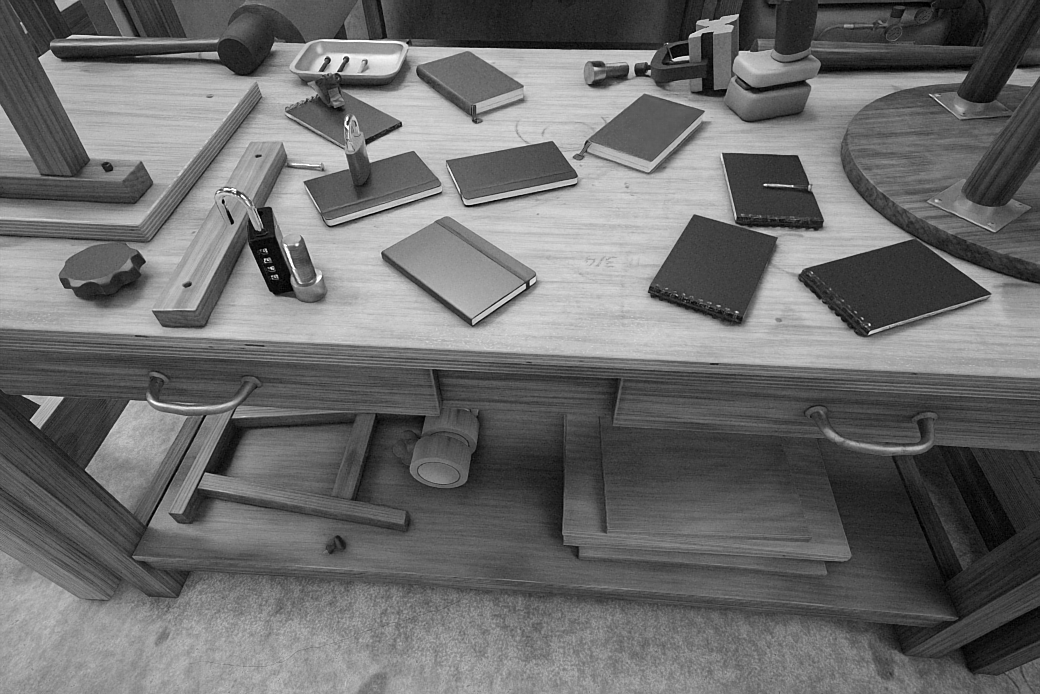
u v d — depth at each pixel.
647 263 0.609
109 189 0.635
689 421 0.623
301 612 1.198
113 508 1.026
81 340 0.566
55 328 0.558
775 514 1.028
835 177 0.706
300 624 1.183
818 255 0.613
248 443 1.229
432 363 0.559
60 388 0.665
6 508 0.982
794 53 0.757
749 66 0.763
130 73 0.917
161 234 0.651
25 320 0.565
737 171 0.705
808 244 0.625
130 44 0.921
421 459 1.079
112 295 0.587
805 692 1.095
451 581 1.079
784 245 0.624
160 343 0.561
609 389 0.622
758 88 0.777
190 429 1.276
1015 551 0.882
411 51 0.966
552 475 1.168
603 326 0.550
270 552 1.074
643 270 0.602
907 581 1.027
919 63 0.874
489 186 0.684
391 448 1.215
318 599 1.214
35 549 1.041
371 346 0.541
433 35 2.656
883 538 1.077
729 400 0.591
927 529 1.107
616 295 0.578
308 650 1.151
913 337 0.535
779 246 0.623
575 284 0.589
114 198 0.643
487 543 1.078
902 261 0.592
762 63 0.767
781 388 0.571
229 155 0.759
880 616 1.034
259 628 1.180
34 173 0.636
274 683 1.115
